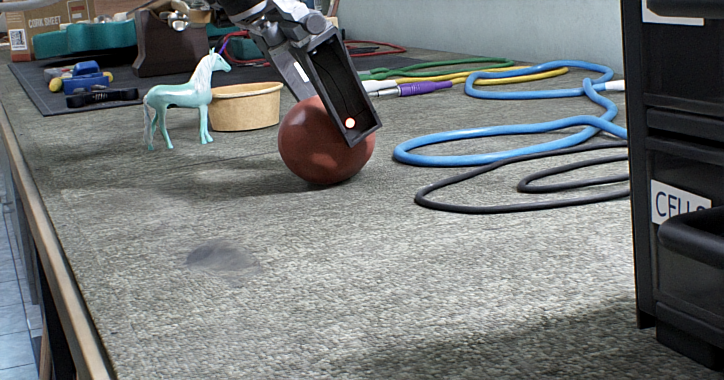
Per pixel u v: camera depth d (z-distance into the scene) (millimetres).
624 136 826
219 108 1057
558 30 1329
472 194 708
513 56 1448
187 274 588
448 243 599
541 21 1364
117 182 865
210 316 515
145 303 544
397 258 580
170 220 718
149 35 1633
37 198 855
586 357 422
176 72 1653
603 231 593
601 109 986
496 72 1253
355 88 738
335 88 731
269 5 724
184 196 788
